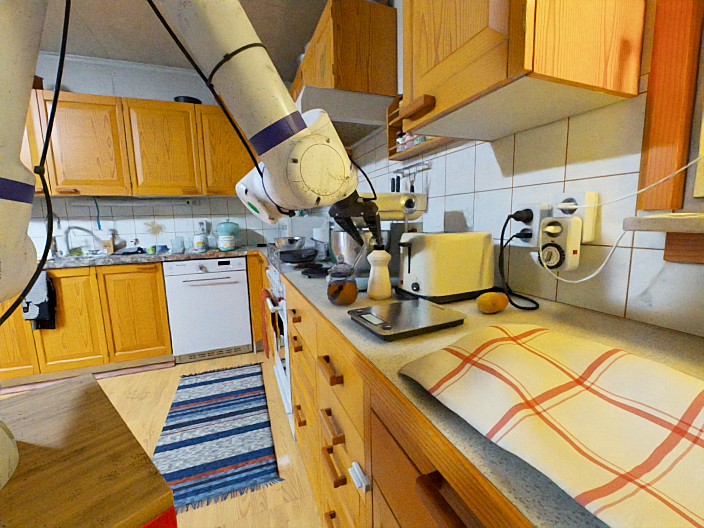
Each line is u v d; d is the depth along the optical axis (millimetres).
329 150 427
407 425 366
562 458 256
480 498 256
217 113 2493
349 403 631
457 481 284
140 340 2270
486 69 558
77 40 2145
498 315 699
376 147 1693
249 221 2970
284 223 2479
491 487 254
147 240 2681
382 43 1384
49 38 2107
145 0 1785
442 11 656
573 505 235
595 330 592
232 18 365
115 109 2254
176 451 1502
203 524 1135
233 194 2614
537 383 336
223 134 2529
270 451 1491
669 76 545
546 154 790
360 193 961
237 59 376
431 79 717
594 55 540
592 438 288
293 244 2009
